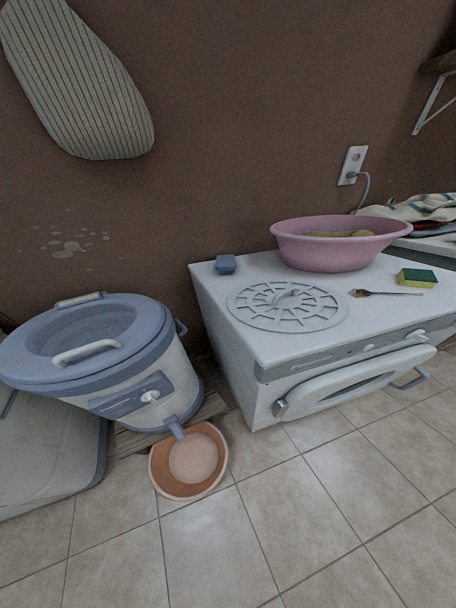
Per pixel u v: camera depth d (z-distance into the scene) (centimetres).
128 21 33.8
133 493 75.0
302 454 81.1
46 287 62.3
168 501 72.3
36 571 61.4
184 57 38.4
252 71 42.6
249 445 85.3
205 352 123.5
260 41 39.9
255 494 72.0
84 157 42.5
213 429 82.5
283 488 72.8
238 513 68.3
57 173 44.5
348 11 40.8
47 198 47.0
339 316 36.8
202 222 63.1
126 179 49.1
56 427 63.5
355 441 83.4
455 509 65.1
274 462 79.6
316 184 66.0
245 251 76.8
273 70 43.5
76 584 58.6
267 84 44.8
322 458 79.4
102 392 42.2
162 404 60.8
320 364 38.4
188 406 77.0
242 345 38.6
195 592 55.9
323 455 80.2
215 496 72.4
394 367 47.6
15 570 61.7
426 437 82.6
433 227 67.2
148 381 45.9
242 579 57.0
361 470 75.3
